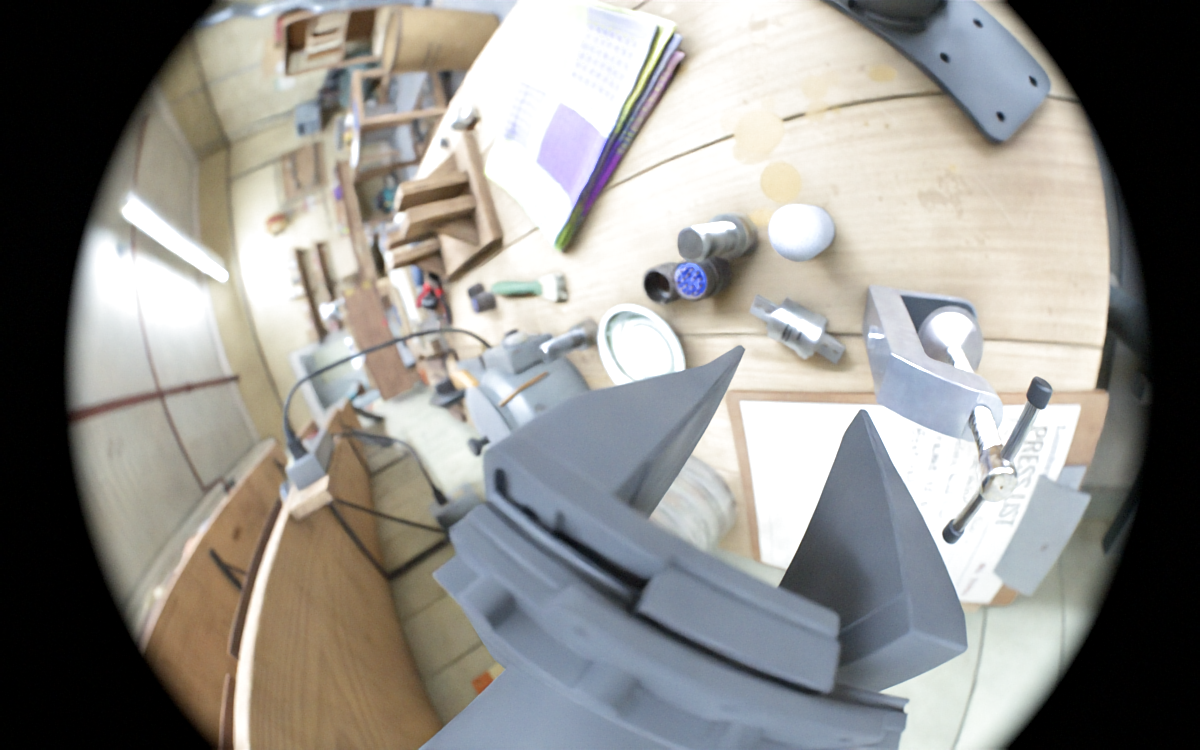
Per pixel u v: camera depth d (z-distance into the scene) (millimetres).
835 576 54
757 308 196
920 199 102
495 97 284
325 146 2636
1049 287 54
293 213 2571
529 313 432
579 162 242
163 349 908
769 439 242
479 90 296
